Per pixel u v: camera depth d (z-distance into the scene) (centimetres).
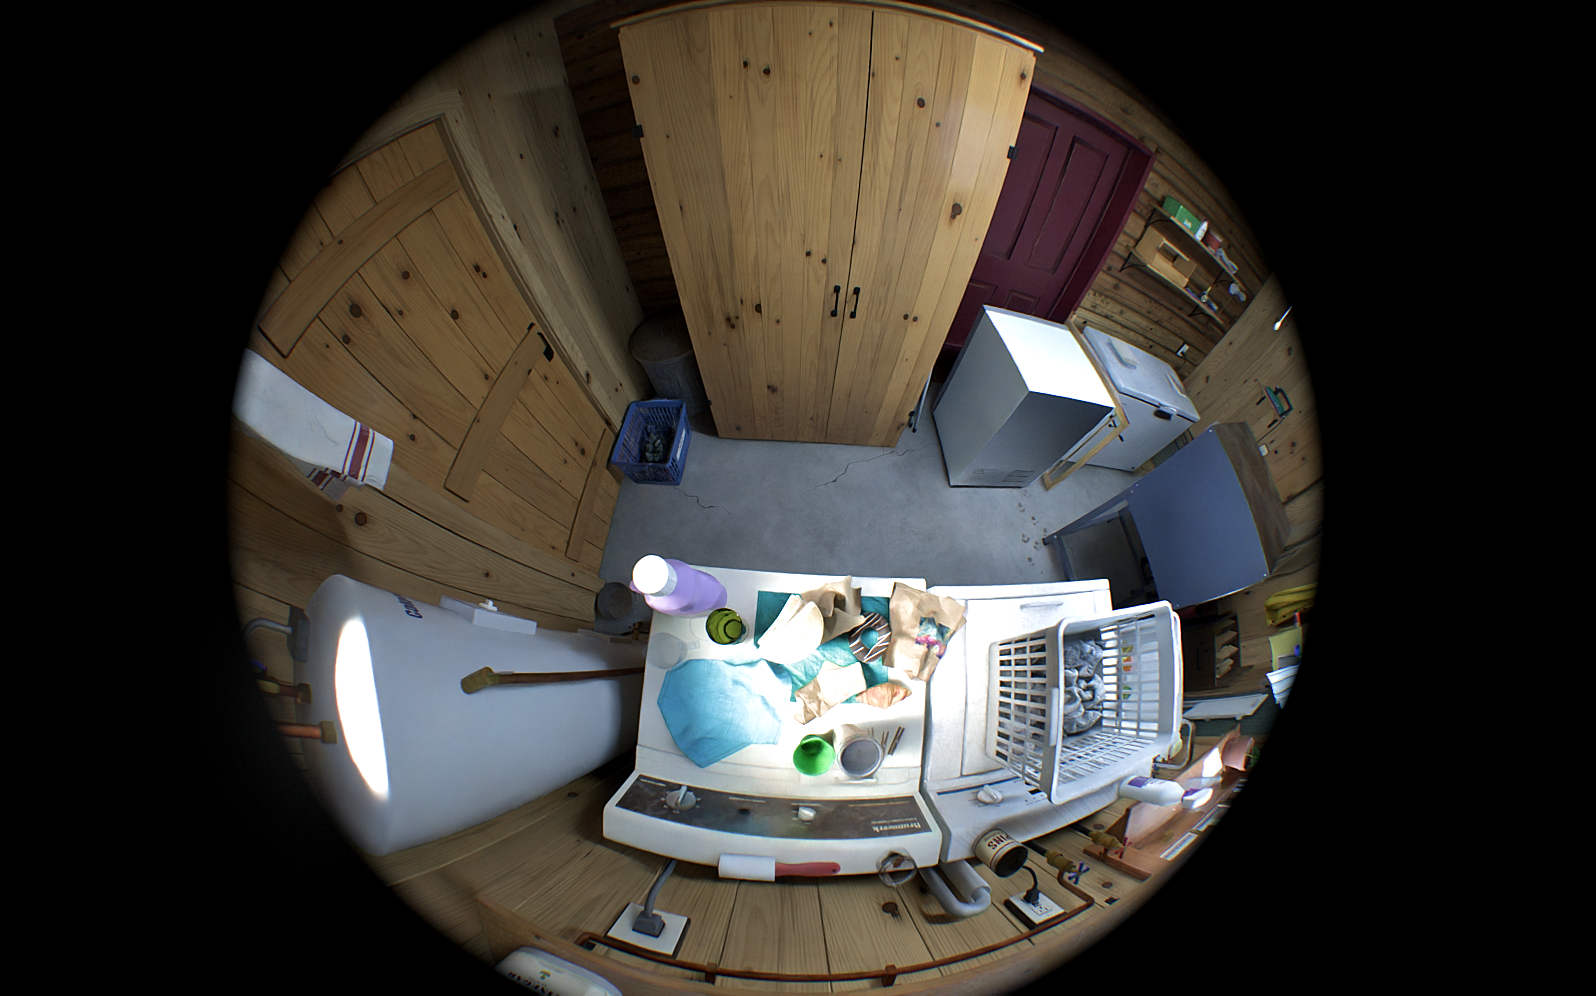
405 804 14.2
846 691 64.9
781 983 15.9
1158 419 128.7
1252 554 38.8
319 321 22.9
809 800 56.6
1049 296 153.6
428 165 31.8
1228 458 49.7
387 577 50.6
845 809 52.9
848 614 70.3
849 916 33.4
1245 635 70.5
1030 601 74.3
